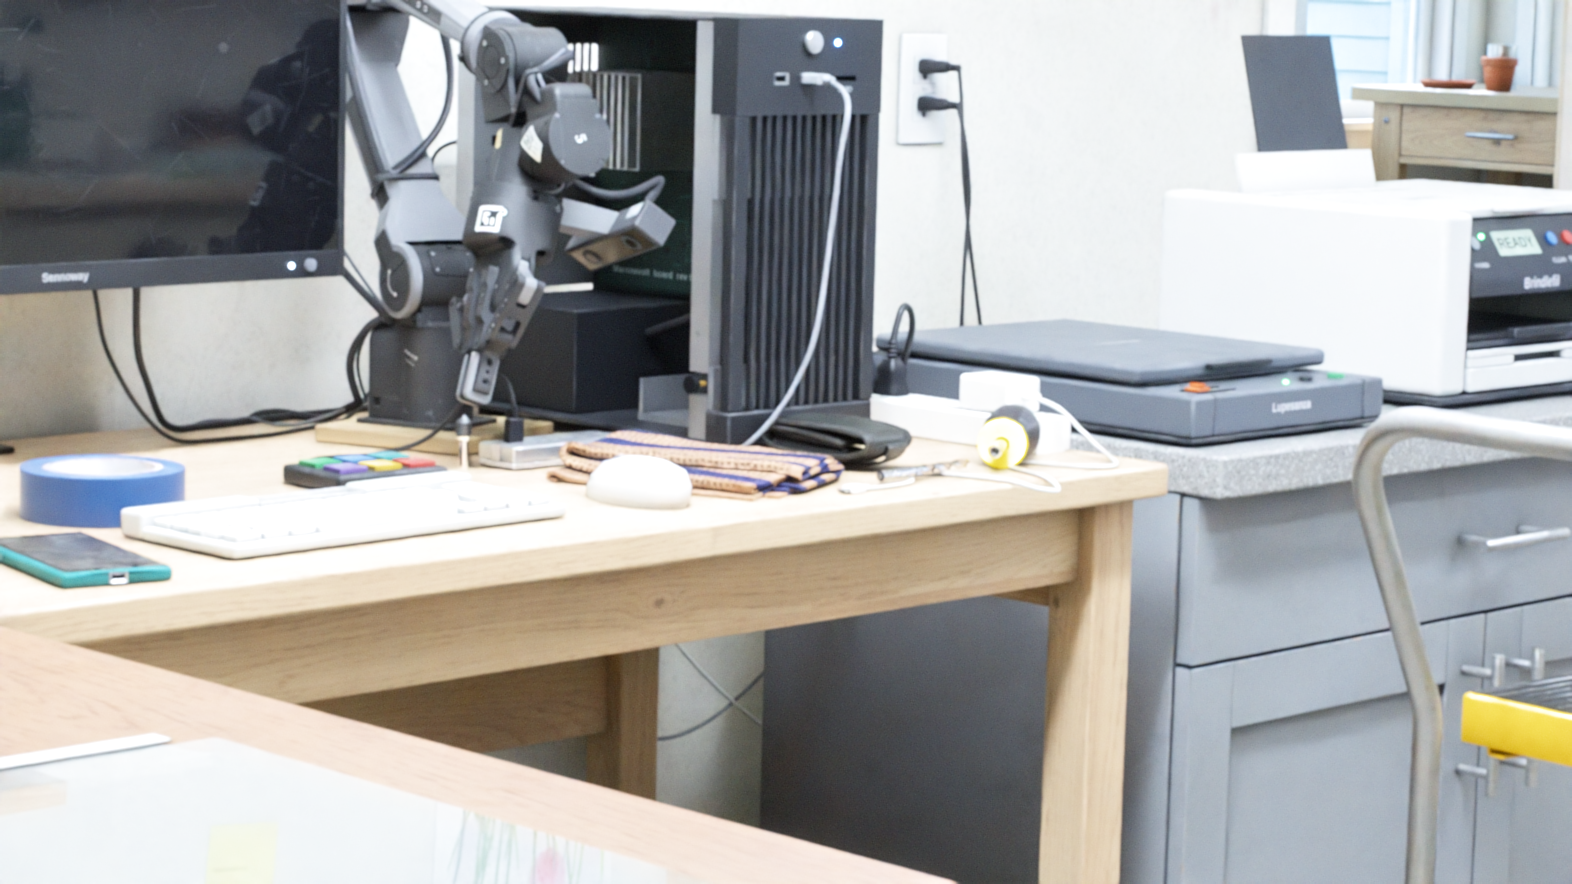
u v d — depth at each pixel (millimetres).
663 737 3591
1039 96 3963
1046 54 3963
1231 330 3643
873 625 3433
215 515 2562
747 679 3744
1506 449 2392
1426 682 2581
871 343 3126
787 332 3061
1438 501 3404
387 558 2502
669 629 2732
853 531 2807
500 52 2924
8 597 2318
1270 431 3243
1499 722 2648
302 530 2520
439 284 3050
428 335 3056
